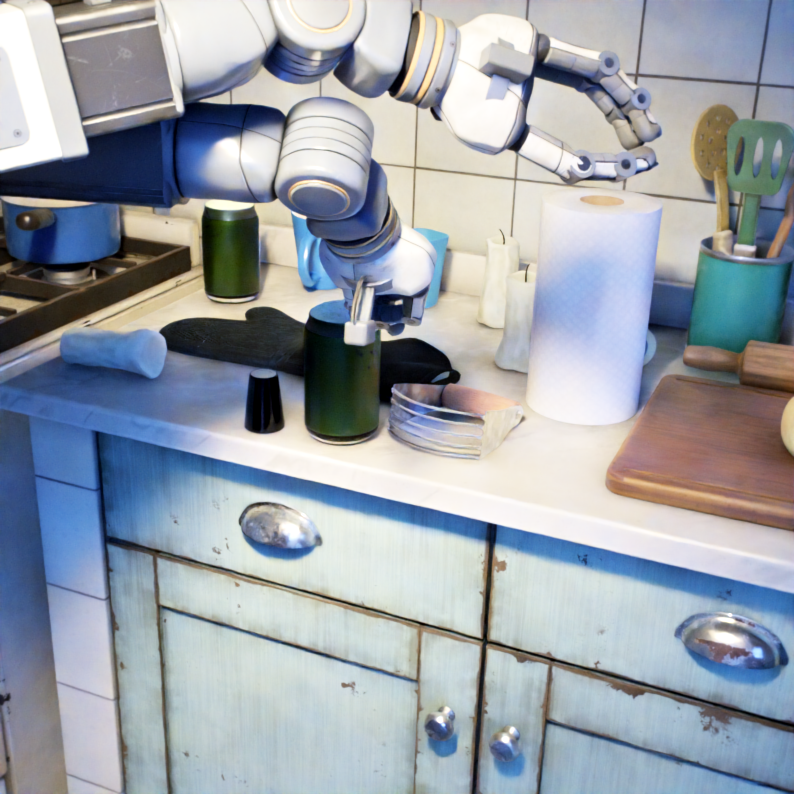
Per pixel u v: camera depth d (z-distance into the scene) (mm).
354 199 786
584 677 1158
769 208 1452
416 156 1622
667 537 1015
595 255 1159
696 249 1507
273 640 1325
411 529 1180
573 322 1192
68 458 1338
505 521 1077
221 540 1293
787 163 1283
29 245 1648
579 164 795
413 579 1202
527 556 1134
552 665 1168
